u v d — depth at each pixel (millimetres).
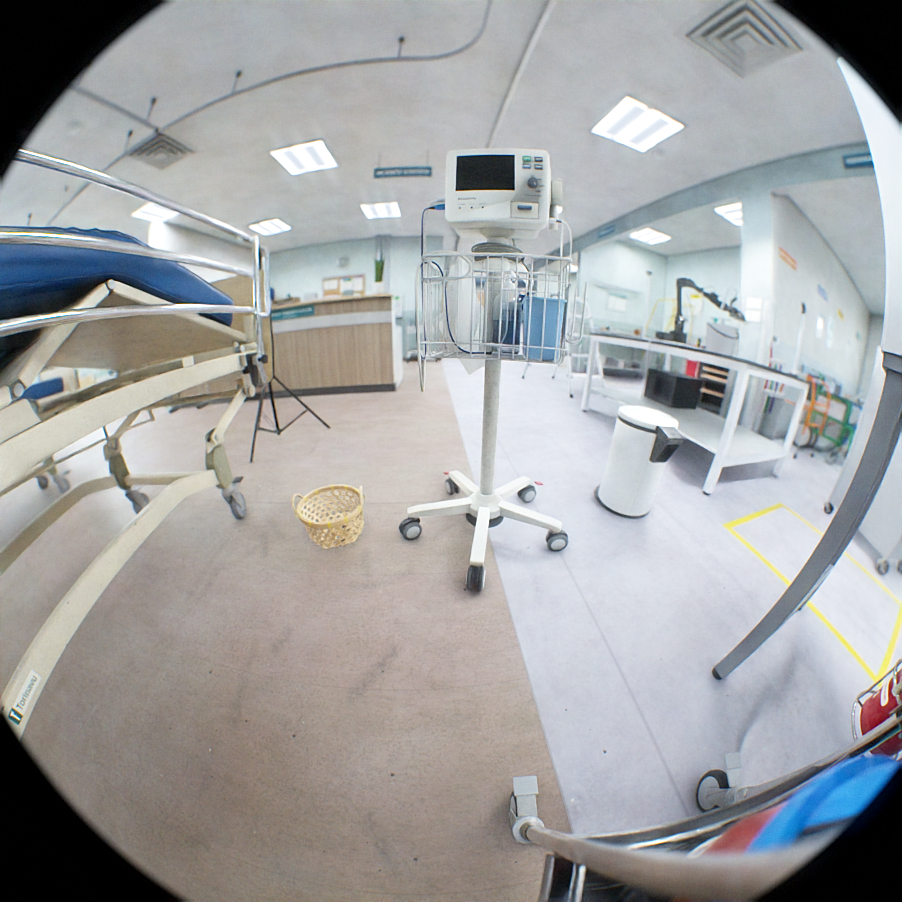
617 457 1061
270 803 179
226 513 979
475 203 551
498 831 204
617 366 4624
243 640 507
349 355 2835
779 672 334
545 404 2734
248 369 893
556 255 5011
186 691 315
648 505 1061
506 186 522
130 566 562
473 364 876
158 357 756
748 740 225
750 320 1518
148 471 1201
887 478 436
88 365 490
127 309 278
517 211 548
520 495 1203
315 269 4758
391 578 798
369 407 2506
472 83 1004
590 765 309
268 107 848
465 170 513
